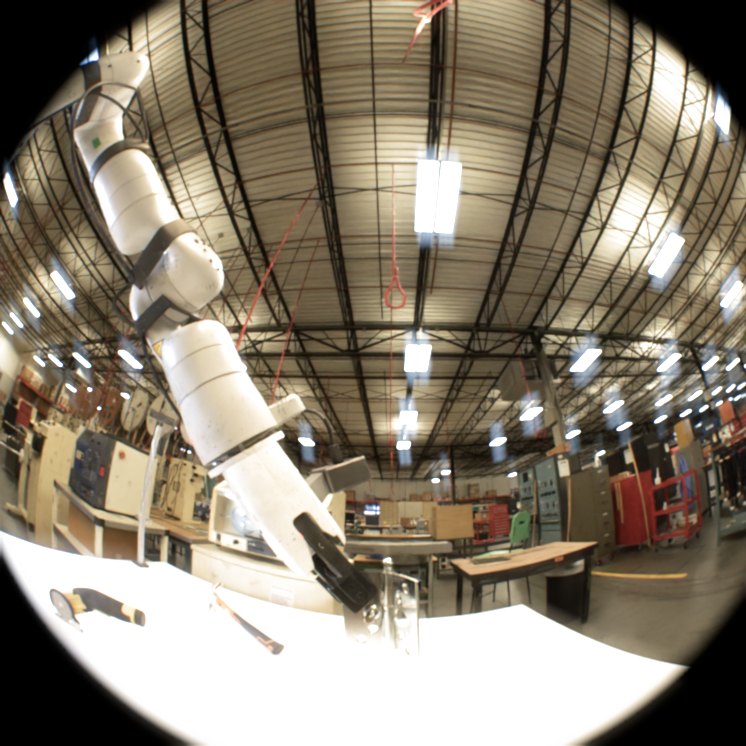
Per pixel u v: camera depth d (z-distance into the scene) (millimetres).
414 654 131
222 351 191
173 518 1845
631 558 1813
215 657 236
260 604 641
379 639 163
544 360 6559
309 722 119
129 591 313
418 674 304
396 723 136
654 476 2985
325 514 172
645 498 2263
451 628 551
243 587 786
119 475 994
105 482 862
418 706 185
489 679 242
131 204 133
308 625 551
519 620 510
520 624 480
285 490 164
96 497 757
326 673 294
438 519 3954
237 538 949
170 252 171
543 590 1996
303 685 232
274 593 789
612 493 2850
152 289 173
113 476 941
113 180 111
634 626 552
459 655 374
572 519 2992
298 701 174
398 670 326
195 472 2216
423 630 556
